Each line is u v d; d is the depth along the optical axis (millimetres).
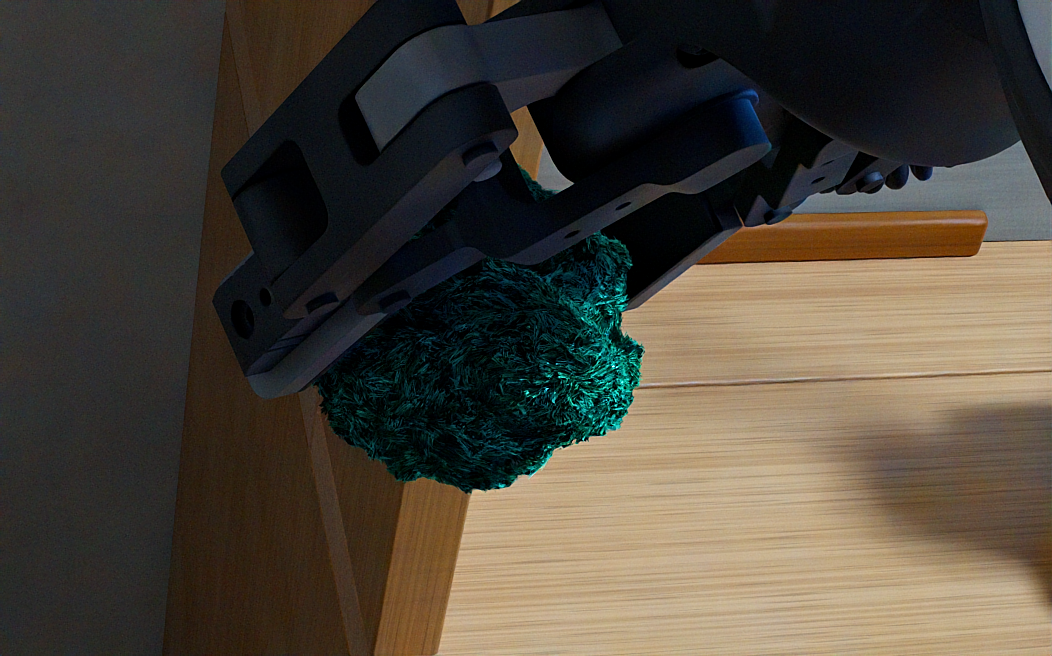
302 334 459
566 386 455
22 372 934
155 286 917
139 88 857
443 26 387
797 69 385
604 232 518
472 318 465
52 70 845
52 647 1039
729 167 423
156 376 947
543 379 456
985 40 372
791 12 379
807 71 384
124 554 1009
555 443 477
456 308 468
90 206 887
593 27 403
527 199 436
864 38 376
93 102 857
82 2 829
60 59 842
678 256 505
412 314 474
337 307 452
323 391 484
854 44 378
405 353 468
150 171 882
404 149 391
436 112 385
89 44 841
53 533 994
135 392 951
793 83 387
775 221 496
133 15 836
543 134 433
